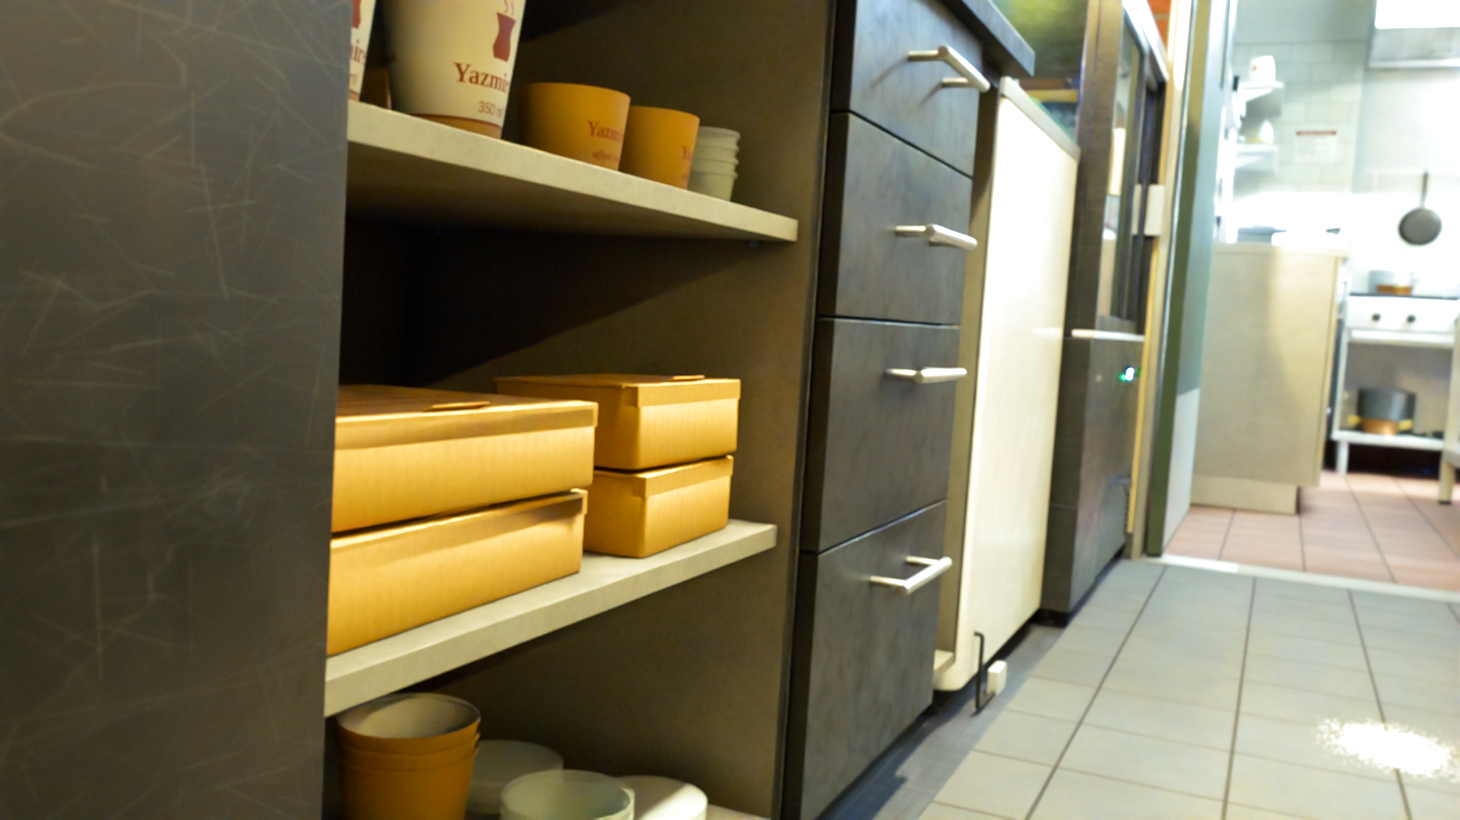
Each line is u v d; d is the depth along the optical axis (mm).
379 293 1177
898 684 1344
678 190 833
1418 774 1648
